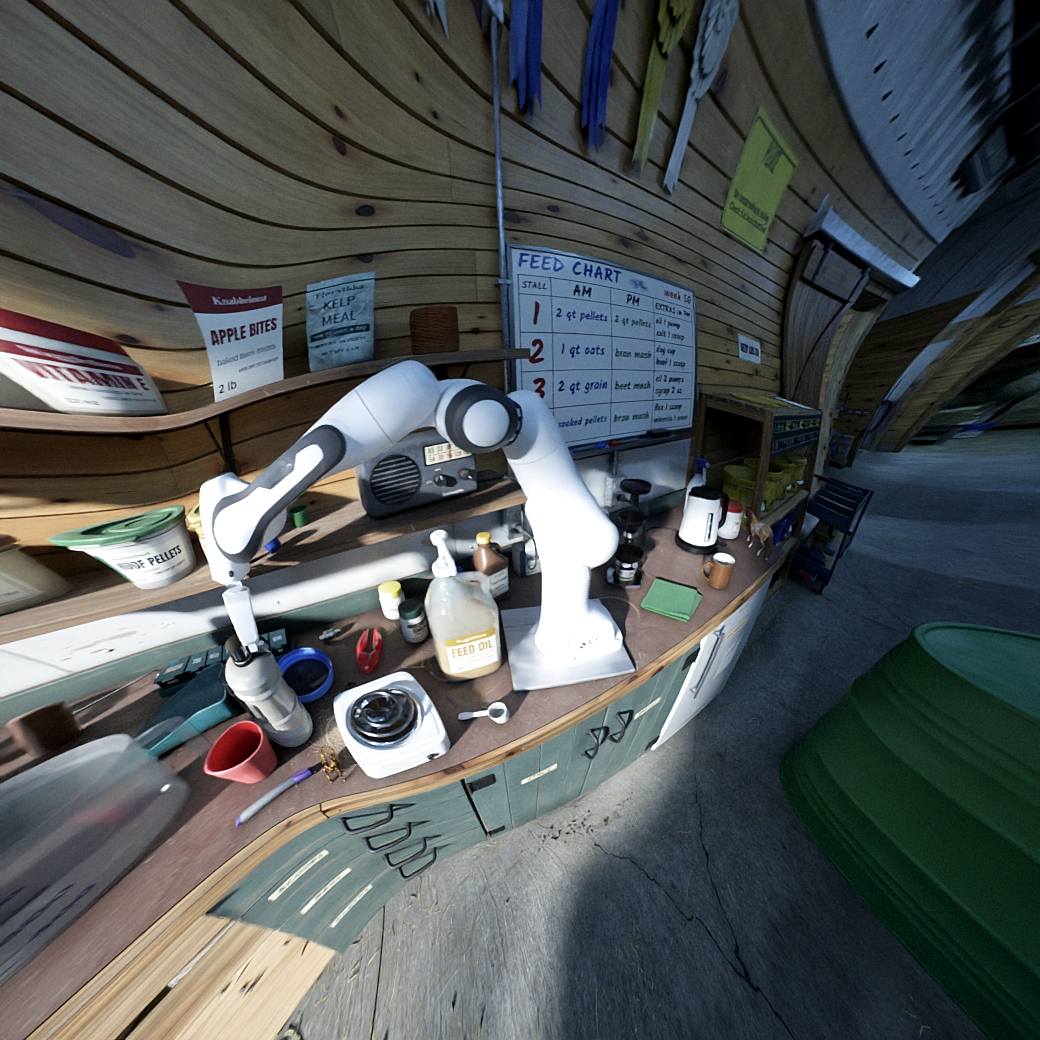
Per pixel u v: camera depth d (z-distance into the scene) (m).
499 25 0.619
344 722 0.633
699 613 0.981
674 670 0.979
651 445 1.432
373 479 0.756
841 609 1.961
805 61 1.106
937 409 6.208
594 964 0.772
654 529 1.463
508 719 0.708
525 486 0.682
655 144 0.903
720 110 0.992
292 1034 0.766
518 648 0.903
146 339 0.528
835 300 1.994
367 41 0.554
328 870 0.584
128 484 0.586
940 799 0.720
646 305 1.151
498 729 0.696
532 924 0.811
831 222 1.524
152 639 0.709
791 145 1.230
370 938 0.816
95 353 0.412
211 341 0.477
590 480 1.331
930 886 0.782
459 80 0.622
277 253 0.574
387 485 0.779
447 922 0.821
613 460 1.331
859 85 1.287
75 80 0.467
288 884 0.529
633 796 1.173
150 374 0.545
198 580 0.573
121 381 0.425
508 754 0.652
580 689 0.784
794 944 0.827
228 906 0.469
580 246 0.949
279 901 0.534
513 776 0.763
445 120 0.626
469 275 0.854
